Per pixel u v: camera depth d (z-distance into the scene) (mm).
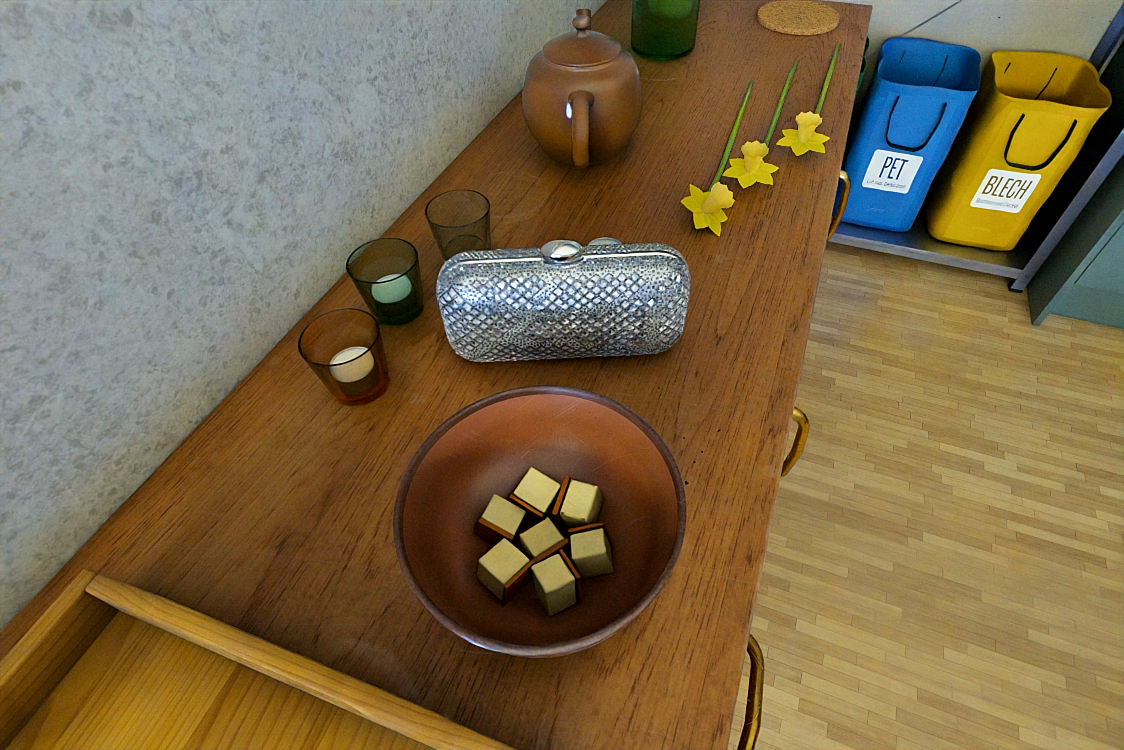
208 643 321
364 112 570
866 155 1639
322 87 513
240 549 411
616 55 635
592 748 330
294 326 552
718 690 347
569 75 626
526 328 467
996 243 1684
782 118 776
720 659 358
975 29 1669
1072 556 1204
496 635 342
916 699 1047
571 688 350
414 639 370
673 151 731
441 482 390
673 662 357
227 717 337
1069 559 1200
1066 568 1189
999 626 1122
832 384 1506
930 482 1320
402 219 656
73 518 409
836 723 1027
